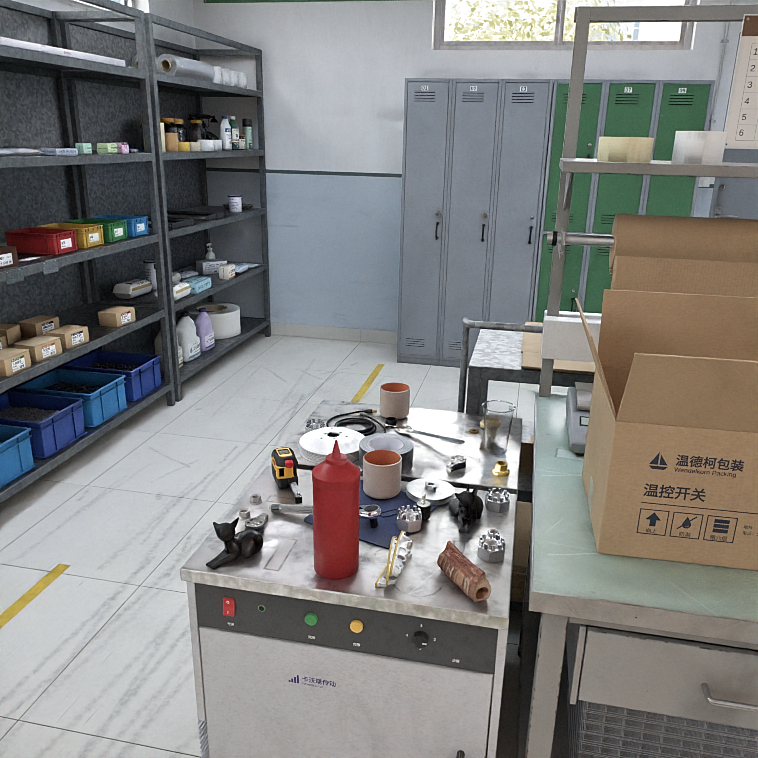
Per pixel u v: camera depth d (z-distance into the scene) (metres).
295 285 5.271
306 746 1.302
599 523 1.154
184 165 4.833
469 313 4.606
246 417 3.832
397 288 5.116
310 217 5.082
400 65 4.633
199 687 1.311
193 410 3.912
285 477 1.475
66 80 3.565
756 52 1.507
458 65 4.560
